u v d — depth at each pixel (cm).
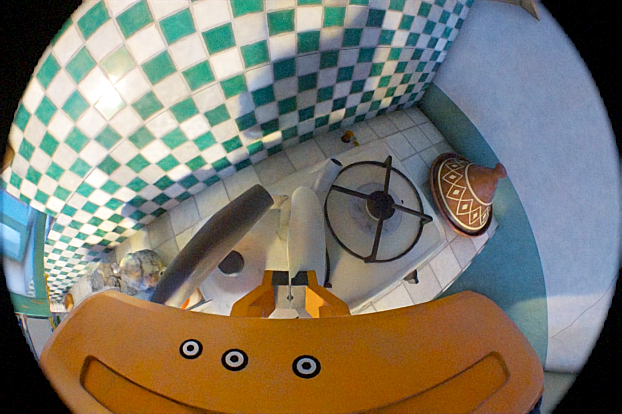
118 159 23.4
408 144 57.0
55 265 20.3
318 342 5.2
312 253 12.8
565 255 20.4
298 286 9.5
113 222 34.2
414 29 26.7
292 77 31.8
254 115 36.5
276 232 22.5
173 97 22.2
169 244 44.5
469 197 39.8
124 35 7.6
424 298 42.8
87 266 36.1
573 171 14.1
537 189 30.0
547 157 22.8
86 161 17.3
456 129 53.1
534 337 30.2
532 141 26.4
